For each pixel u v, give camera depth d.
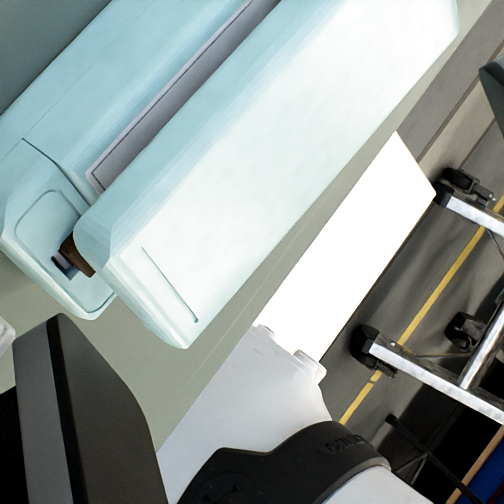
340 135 0.172
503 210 2.846
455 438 3.768
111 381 0.132
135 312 0.161
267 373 0.522
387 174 0.672
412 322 2.758
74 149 0.150
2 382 0.196
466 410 3.673
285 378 0.522
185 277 0.159
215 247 0.161
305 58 0.152
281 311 0.661
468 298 3.015
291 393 0.517
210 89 0.148
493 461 3.395
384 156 0.655
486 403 2.379
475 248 2.833
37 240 0.157
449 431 3.649
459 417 3.651
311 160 0.169
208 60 0.160
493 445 3.389
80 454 0.105
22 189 0.150
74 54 0.159
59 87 0.157
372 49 0.165
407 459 3.431
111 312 0.211
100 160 0.153
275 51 0.149
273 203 0.167
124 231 0.143
